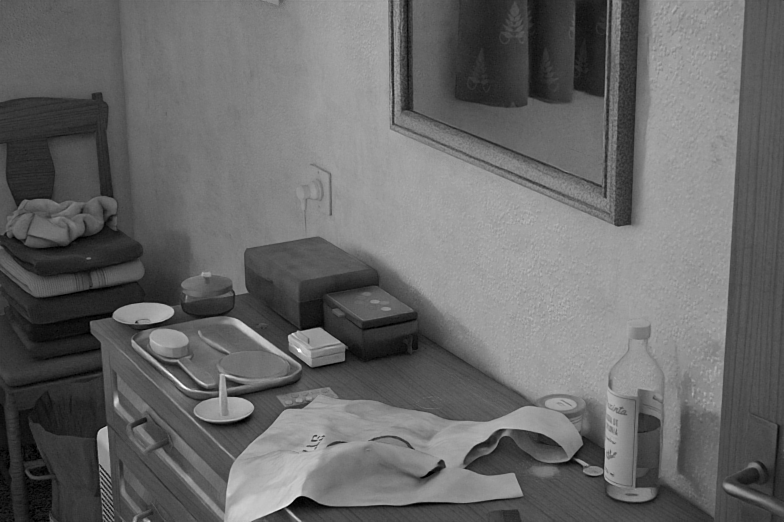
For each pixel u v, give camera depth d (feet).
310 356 8.158
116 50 12.461
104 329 8.774
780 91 4.987
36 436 10.613
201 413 7.612
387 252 8.968
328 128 9.390
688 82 6.372
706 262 6.453
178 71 11.448
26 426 12.962
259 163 10.396
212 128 11.035
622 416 6.611
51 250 11.396
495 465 7.101
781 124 5.010
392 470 6.903
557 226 7.385
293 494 6.710
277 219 10.279
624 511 6.668
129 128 12.621
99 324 8.850
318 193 9.537
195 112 11.277
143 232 12.722
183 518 8.120
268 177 10.301
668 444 6.884
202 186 11.386
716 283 6.418
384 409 7.629
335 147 9.347
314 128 9.562
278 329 8.749
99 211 11.548
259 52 10.110
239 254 10.962
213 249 11.392
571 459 7.134
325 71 9.304
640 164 6.743
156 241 12.474
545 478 6.972
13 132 12.133
